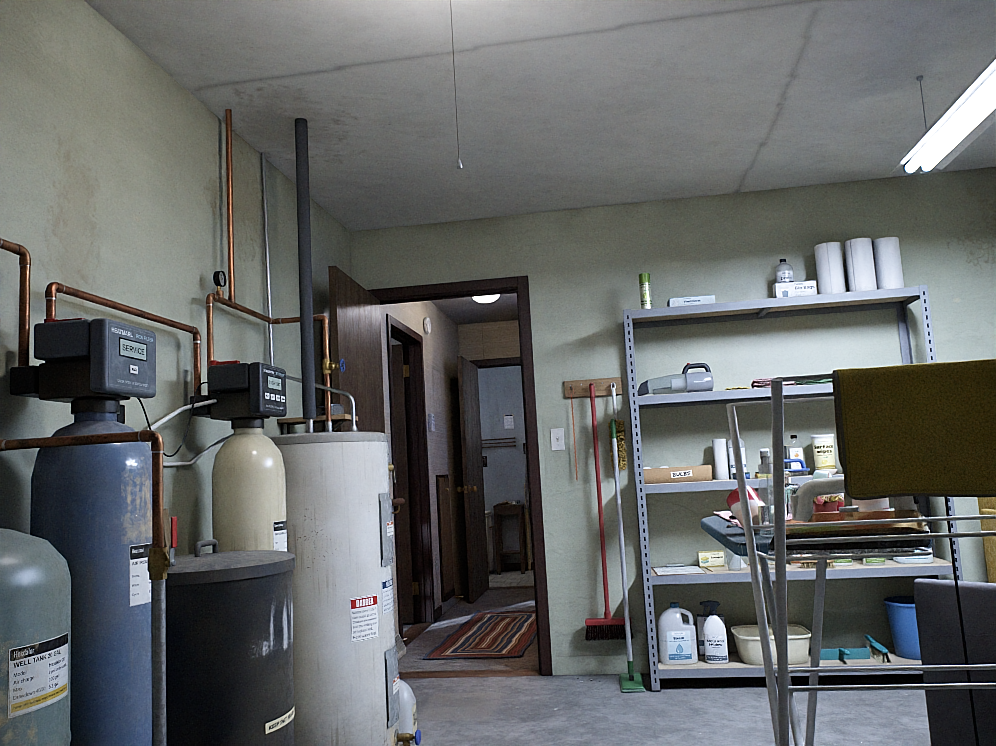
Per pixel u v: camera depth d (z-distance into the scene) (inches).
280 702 84.75
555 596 167.95
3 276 76.91
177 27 98.78
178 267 108.58
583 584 167.38
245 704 81.10
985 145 152.46
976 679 75.54
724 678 156.53
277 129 128.70
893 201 166.57
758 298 168.47
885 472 38.01
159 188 105.32
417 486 236.58
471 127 131.96
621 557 158.63
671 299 161.30
